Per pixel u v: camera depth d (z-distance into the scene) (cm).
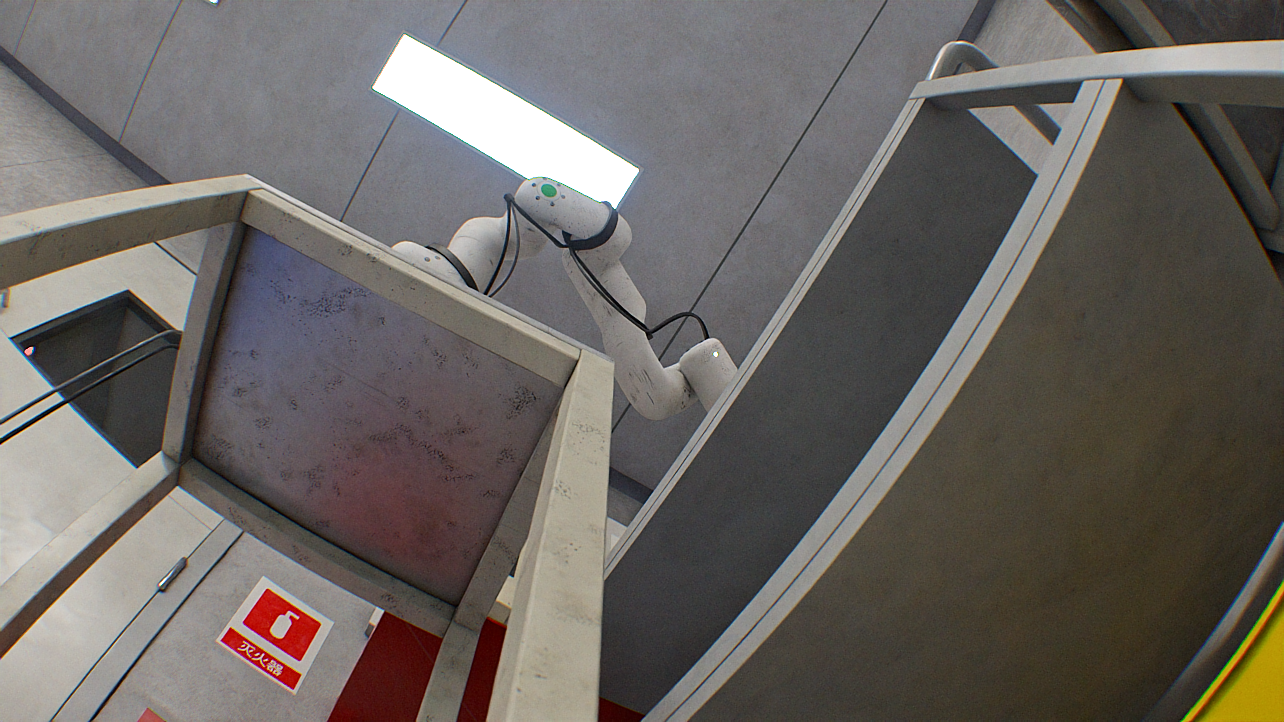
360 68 209.5
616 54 210.5
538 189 107.3
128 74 204.2
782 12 206.8
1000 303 35.4
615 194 220.0
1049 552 38.4
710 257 226.7
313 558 71.1
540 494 44.4
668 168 219.6
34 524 75.4
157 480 63.5
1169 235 33.2
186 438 68.6
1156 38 48.0
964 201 65.4
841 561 37.9
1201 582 40.5
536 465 68.1
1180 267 33.7
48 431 93.8
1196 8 50.1
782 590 40.8
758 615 41.5
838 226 68.4
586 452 46.8
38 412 94.7
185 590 92.3
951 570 38.4
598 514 39.6
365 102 212.5
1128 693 43.4
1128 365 35.3
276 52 206.5
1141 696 43.8
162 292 164.3
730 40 209.4
